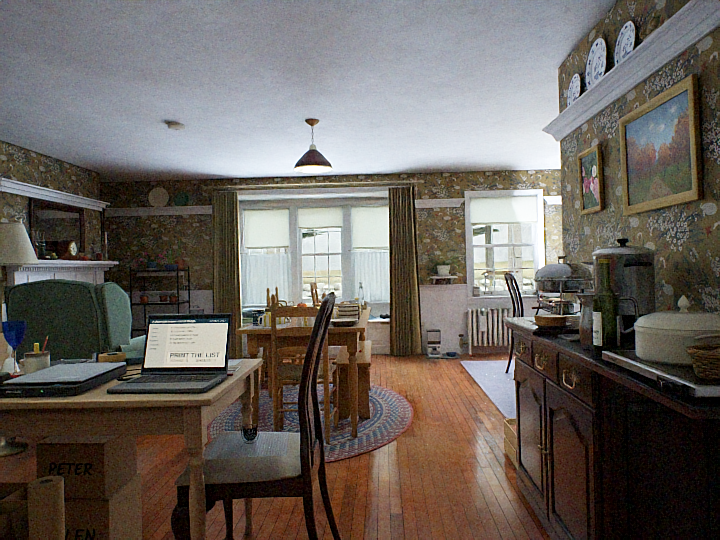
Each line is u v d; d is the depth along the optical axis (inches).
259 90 143.45
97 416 66.40
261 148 211.65
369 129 186.62
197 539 65.73
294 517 96.80
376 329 276.89
